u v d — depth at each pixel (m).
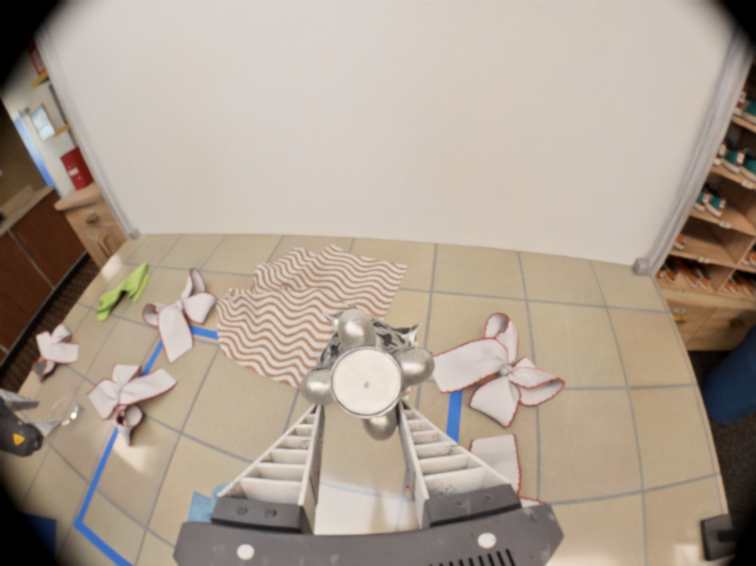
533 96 0.383
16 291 1.285
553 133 0.418
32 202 1.344
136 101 0.446
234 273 0.604
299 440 0.144
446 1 0.303
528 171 0.479
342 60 0.393
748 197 0.648
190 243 0.697
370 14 0.332
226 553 0.064
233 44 0.372
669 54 0.252
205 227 0.705
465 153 0.481
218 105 0.462
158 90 0.431
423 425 0.163
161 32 0.338
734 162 0.525
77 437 0.328
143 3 0.287
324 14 0.336
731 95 0.231
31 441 0.190
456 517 0.093
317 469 0.135
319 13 0.335
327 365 0.193
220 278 0.596
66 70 0.359
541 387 0.383
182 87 0.430
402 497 0.317
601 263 0.571
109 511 0.255
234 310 0.526
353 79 0.415
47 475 0.262
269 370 0.446
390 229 0.627
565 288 0.530
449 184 0.531
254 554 0.067
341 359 0.162
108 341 0.484
